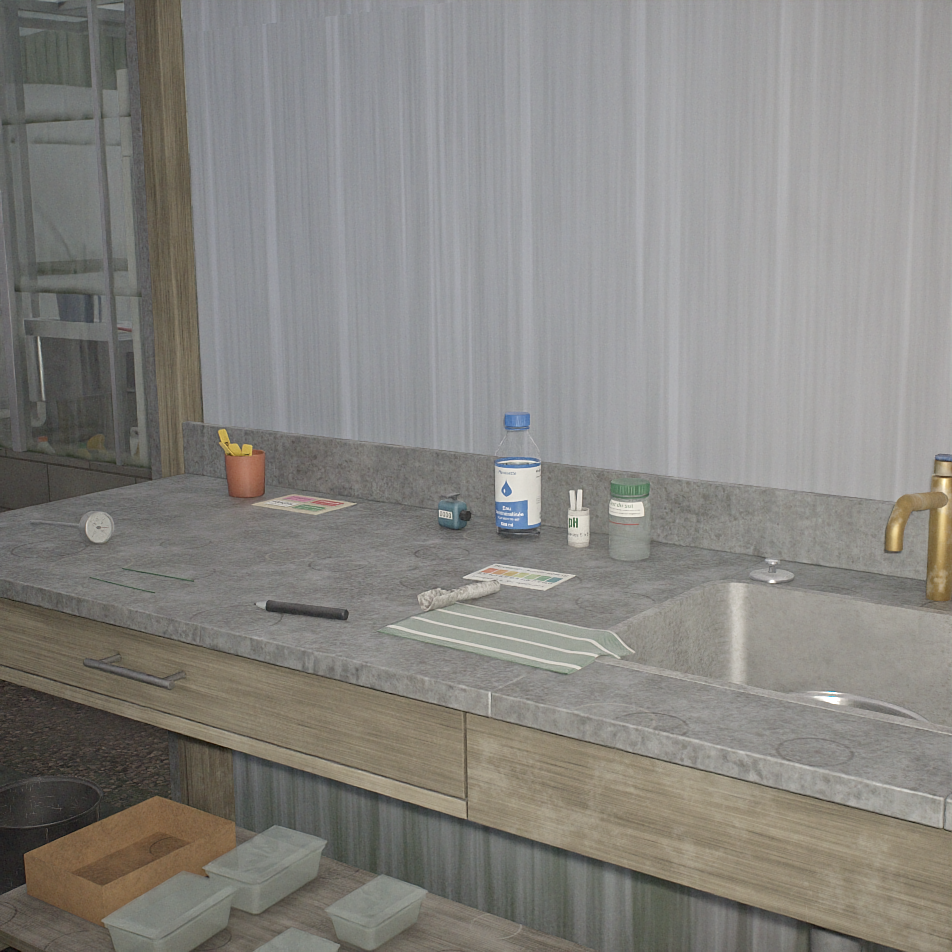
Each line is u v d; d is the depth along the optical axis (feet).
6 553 6.997
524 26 7.672
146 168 9.309
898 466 6.843
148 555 6.917
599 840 4.941
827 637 6.053
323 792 9.585
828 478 7.065
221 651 5.948
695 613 6.102
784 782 4.306
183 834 8.714
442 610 5.880
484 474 7.605
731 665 6.309
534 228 7.847
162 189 9.252
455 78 7.994
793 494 6.562
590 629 5.603
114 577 6.517
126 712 6.396
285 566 6.670
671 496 6.947
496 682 5.025
